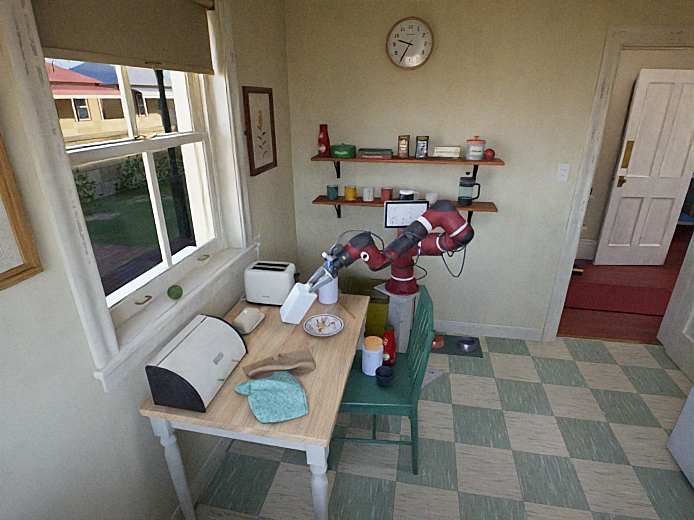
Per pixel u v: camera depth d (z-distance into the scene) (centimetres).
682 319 263.3
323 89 260.4
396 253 175.1
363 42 244.7
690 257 266.7
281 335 176.5
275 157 244.5
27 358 95.1
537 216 264.1
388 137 264.0
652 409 228.6
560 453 201.3
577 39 221.4
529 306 289.9
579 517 169.0
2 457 89.7
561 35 222.3
